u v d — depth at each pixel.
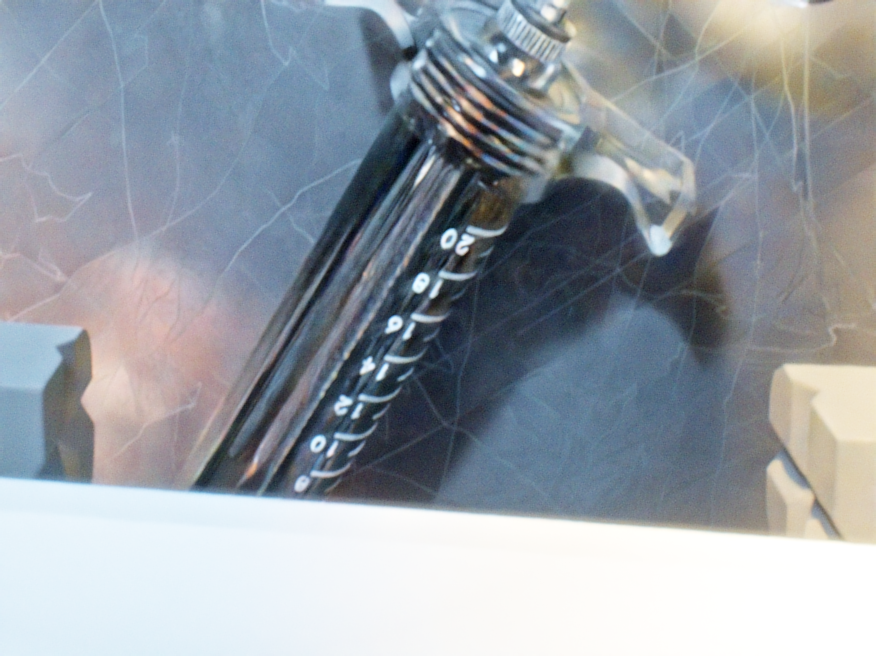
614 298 0.184
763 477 0.182
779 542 0.067
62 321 0.220
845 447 0.097
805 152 0.170
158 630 0.059
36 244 0.219
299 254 0.201
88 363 0.124
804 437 0.107
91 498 0.072
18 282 0.222
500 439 0.195
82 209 0.214
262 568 0.064
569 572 0.063
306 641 0.058
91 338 0.219
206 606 0.061
